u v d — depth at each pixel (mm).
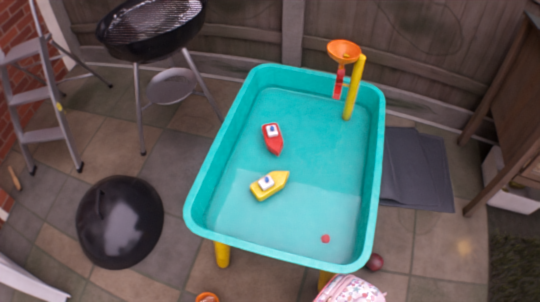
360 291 703
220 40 1607
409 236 1212
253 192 895
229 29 1502
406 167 1409
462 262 1119
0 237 1166
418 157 1444
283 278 1134
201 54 1706
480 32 1057
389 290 1083
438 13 1085
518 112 915
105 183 1217
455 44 1170
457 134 1540
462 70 1265
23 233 1196
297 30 1371
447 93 1418
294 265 1163
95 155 1484
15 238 1174
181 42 987
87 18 1653
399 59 1346
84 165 1447
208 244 1216
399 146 1482
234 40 1583
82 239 1104
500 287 1016
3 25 1182
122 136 1554
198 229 761
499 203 1223
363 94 1094
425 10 1100
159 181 1389
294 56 1508
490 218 1231
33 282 803
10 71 1378
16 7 1229
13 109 1194
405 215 1271
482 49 1121
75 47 1859
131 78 1843
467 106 1427
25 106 1605
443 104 1468
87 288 1073
